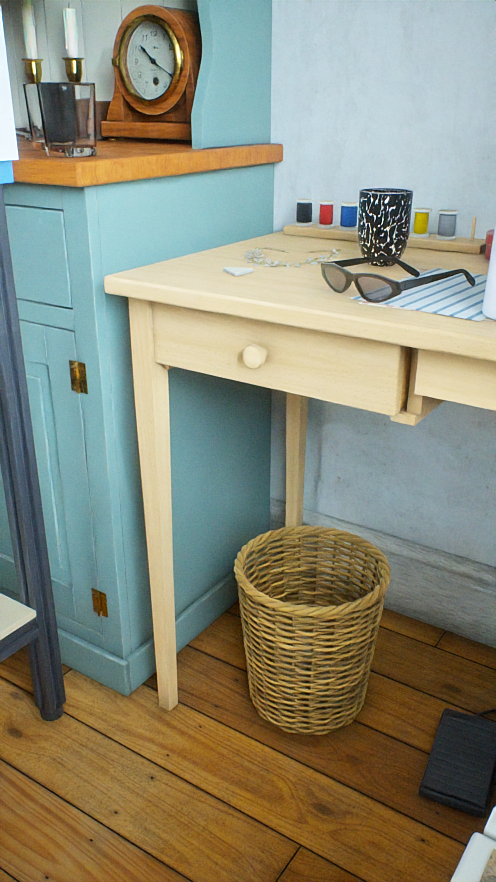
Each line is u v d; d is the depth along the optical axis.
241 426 1.493
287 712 1.264
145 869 1.058
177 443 1.330
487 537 1.432
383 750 1.251
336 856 1.077
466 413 1.371
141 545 1.311
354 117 1.300
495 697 1.361
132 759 1.232
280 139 1.388
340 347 0.900
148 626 1.384
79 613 1.371
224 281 0.999
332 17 1.264
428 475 1.456
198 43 1.267
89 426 1.184
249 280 1.005
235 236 1.334
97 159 1.025
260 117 1.329
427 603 1.533
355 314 0.851
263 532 1.668
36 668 1.272
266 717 1.306
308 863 1.067
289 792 1.175
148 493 1.162
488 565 1.447
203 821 1.128
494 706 1.341
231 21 1.208
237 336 0.977
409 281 0.861
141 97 1.319
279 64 1.341
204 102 1.199
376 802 1.159
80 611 1.367
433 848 1.088
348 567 1.356
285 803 1.157
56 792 1.174
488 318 0.834
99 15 1.465
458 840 1.100
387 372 0.878
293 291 0.949
